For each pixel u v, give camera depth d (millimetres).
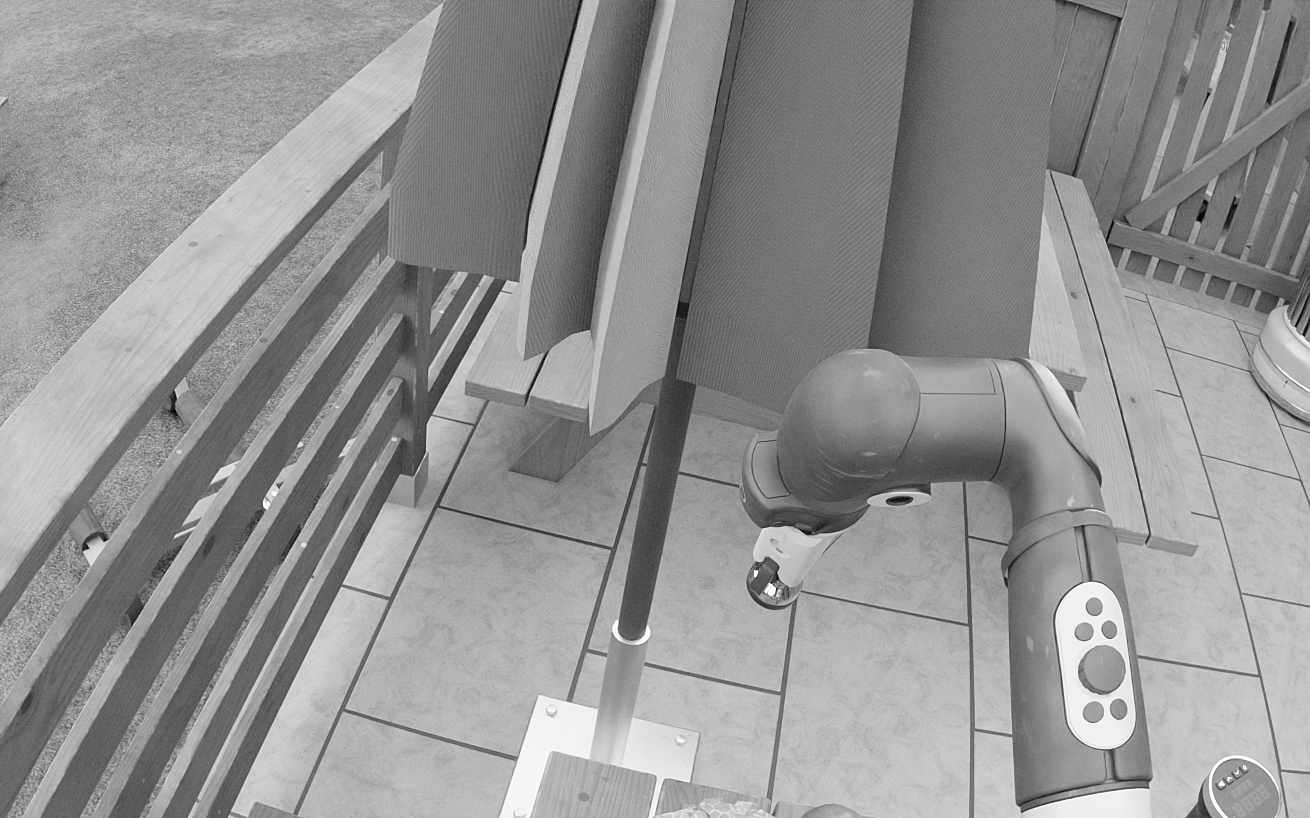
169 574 1400
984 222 1058
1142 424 2433
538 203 1194
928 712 2260
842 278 1085
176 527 1367
